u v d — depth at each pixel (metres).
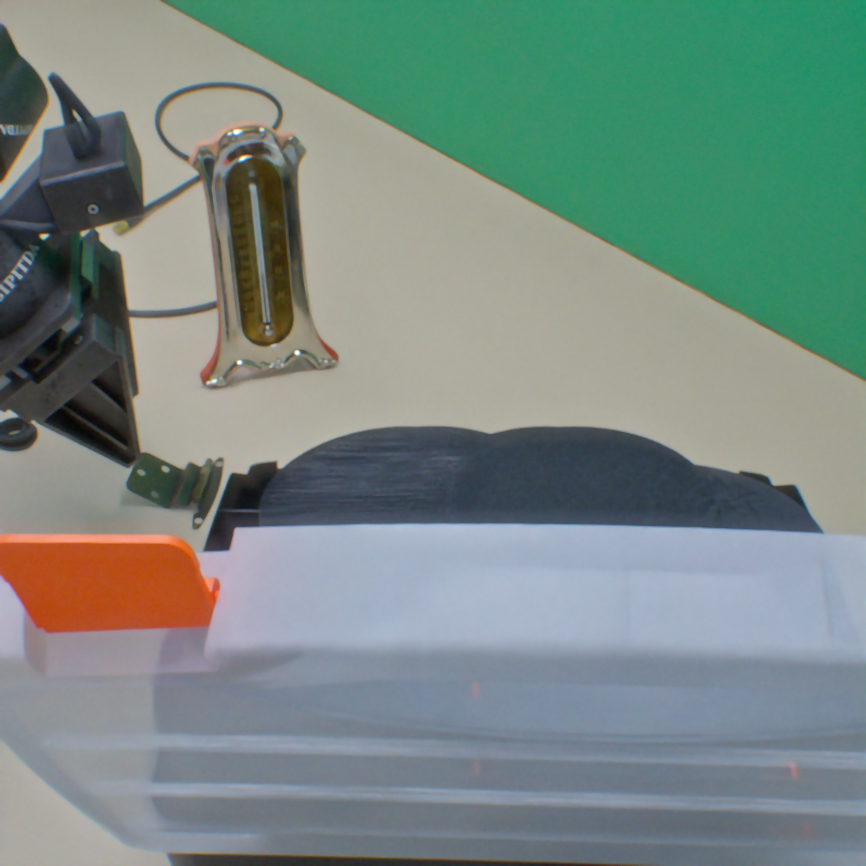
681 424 0.847
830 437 0.843
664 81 0.917
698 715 0.515
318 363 0.876
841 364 0.906
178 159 1.121
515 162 1.080
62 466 0.789
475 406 0.854
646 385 0.881
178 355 0.887
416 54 1.119
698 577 0.590
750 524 0.623
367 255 1.004
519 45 1.015
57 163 0.602
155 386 0.858
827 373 0.901
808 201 0.866
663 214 0.974
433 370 0.885
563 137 1.022
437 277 0.982
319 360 0.875
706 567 0.596
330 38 1.207
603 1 0.928
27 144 1.131
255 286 0.834
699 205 0.943
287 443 0.815
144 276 0.967
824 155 0.840
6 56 0.628
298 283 0.840
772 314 0.935
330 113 1.208
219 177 0.786
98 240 0.698
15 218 0.619
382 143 1.162
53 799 0.601
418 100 1.145
